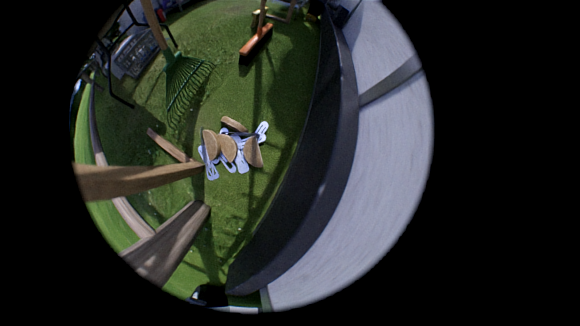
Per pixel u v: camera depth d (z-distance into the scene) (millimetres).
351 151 154
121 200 123
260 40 566
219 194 455
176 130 505
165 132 492
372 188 87
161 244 103
